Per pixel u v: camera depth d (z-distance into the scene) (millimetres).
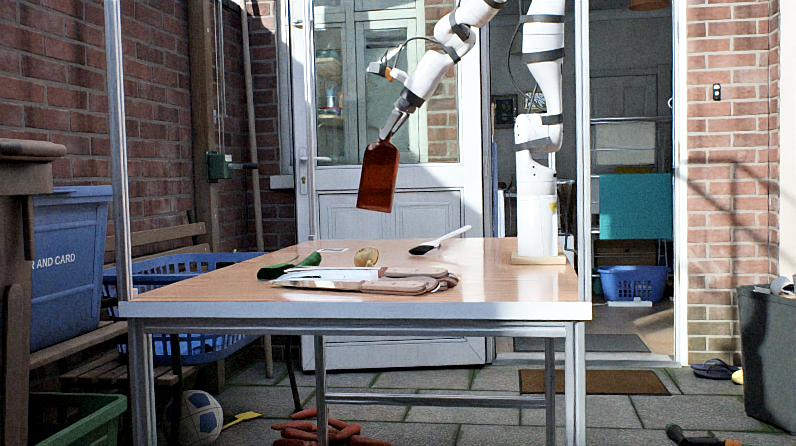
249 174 3931
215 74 3555
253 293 1391
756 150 3521
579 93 1192
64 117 2381
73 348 1651
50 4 2316
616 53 8236
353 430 2681
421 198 3641
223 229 3628
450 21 1796
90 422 1733
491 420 2917
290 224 3913
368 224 3634
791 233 3399
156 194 2971
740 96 3516
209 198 3297
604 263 6631
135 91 2819
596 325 4663
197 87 3273
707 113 3543
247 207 3939
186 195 3240
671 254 6532
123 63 2739
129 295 1343
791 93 3361
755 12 3481
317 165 3605
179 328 1336
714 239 3575
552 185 1727
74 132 2438
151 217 2933
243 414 3033
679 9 3543
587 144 1196
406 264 1788
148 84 2920
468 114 3608
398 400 2536
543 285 1399
